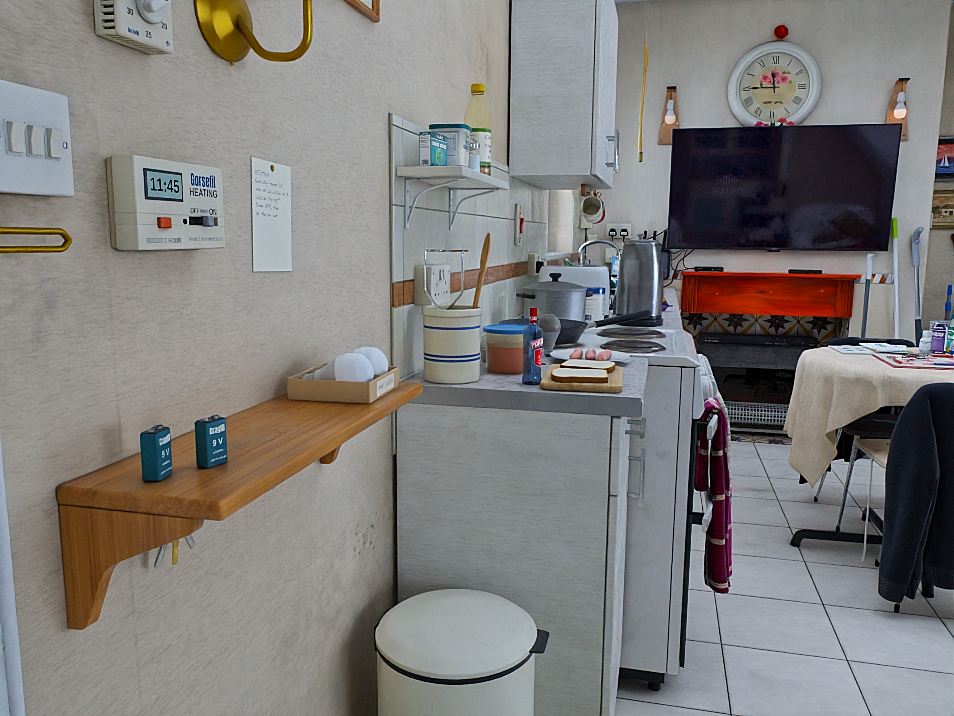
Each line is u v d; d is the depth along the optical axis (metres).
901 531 2.417
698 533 3.179
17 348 0.638
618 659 1.846
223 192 0.924
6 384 0.629
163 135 0.810
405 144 1.527
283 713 1.139
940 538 2.410
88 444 0.723
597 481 1.458
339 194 1.251
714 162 4.327
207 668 0.936
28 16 0.634
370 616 1.478
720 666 2.191
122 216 0.729
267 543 1.068
